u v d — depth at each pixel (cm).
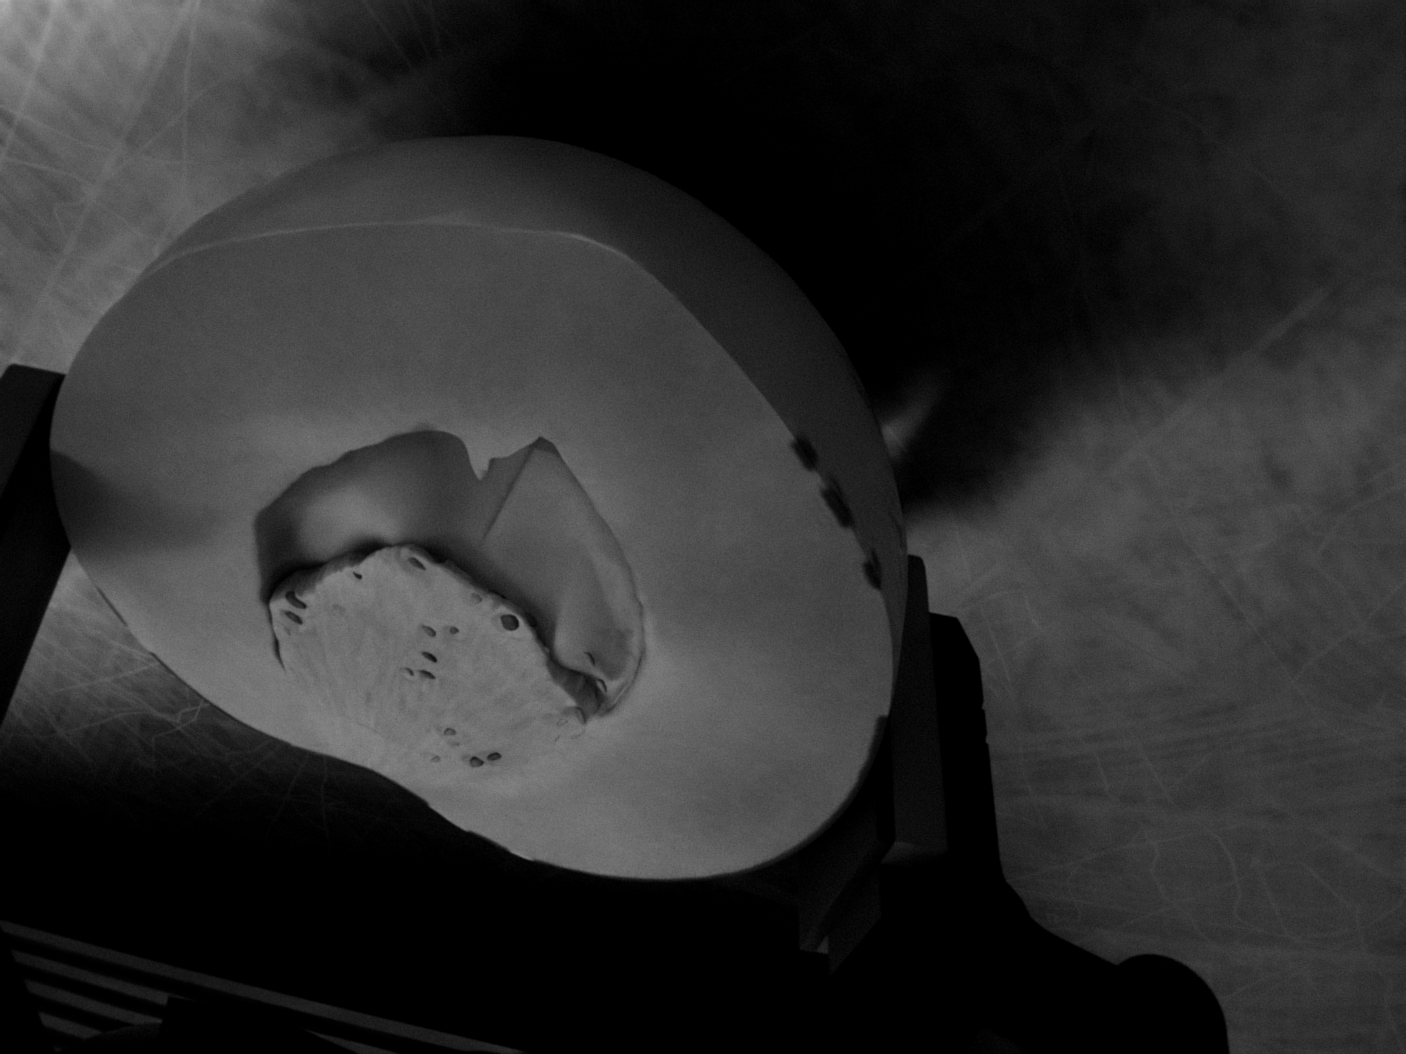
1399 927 19.8
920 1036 12.0
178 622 15.6
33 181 16.7
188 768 30.1
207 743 28.6
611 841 16.3
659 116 13.2
